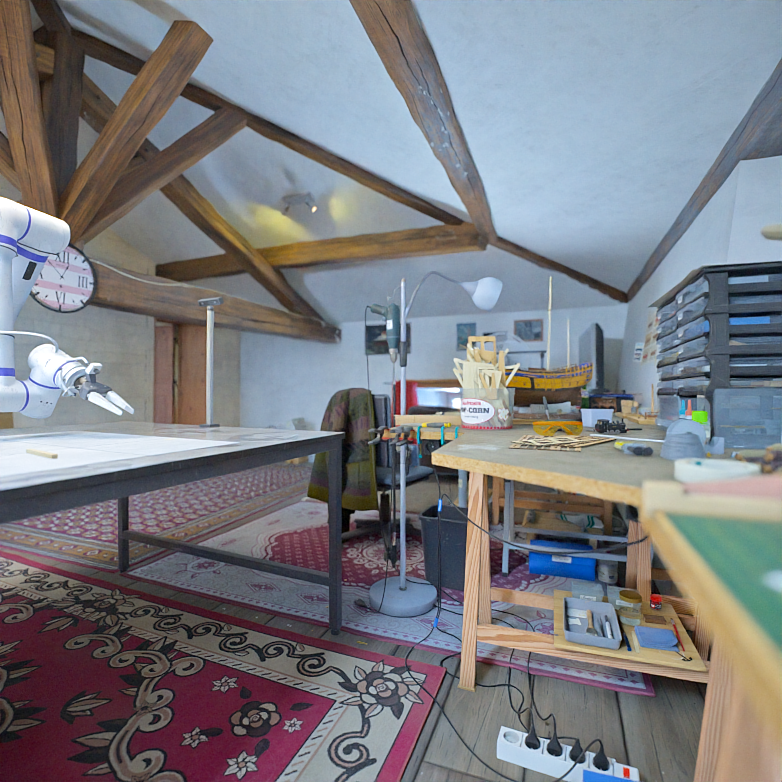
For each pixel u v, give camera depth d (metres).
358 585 1.972
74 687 1.233
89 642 1.468
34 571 2.045
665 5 1.223
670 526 0.383
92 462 0.882
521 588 1.935
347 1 1.555
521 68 1.671
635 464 0.779
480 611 1.586
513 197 2.928
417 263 4.381
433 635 1.557
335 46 1.865
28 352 3.773
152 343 5.000
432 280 4.619
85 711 1.137
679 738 1.060
